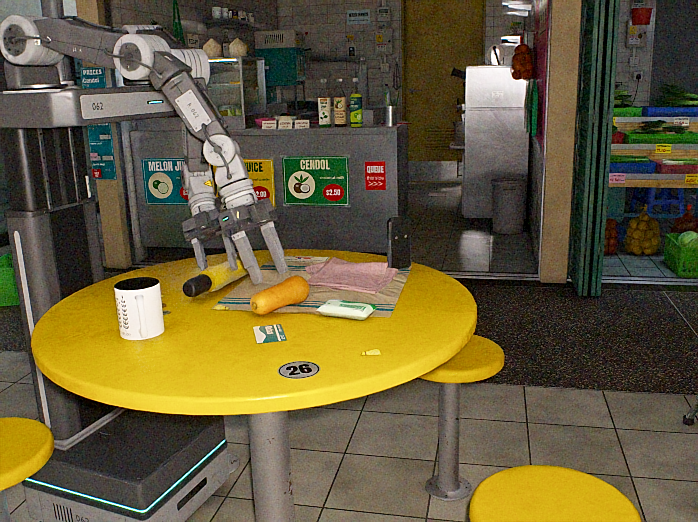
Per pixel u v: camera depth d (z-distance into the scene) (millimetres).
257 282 1322
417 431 2348
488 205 5481
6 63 1409
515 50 4748
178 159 4491
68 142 1763
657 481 2006
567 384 2664
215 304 1402
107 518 1727
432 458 2178
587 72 3520
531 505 1206
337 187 4312
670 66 6891
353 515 1902
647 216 4458
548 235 3887
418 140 7643
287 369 1078
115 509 1701
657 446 2196
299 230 4445
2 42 1401
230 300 1425
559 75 3646
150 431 1908
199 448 1878
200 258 1532
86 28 1347
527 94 4417
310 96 7659
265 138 4327
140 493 1659
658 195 5833
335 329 1245
